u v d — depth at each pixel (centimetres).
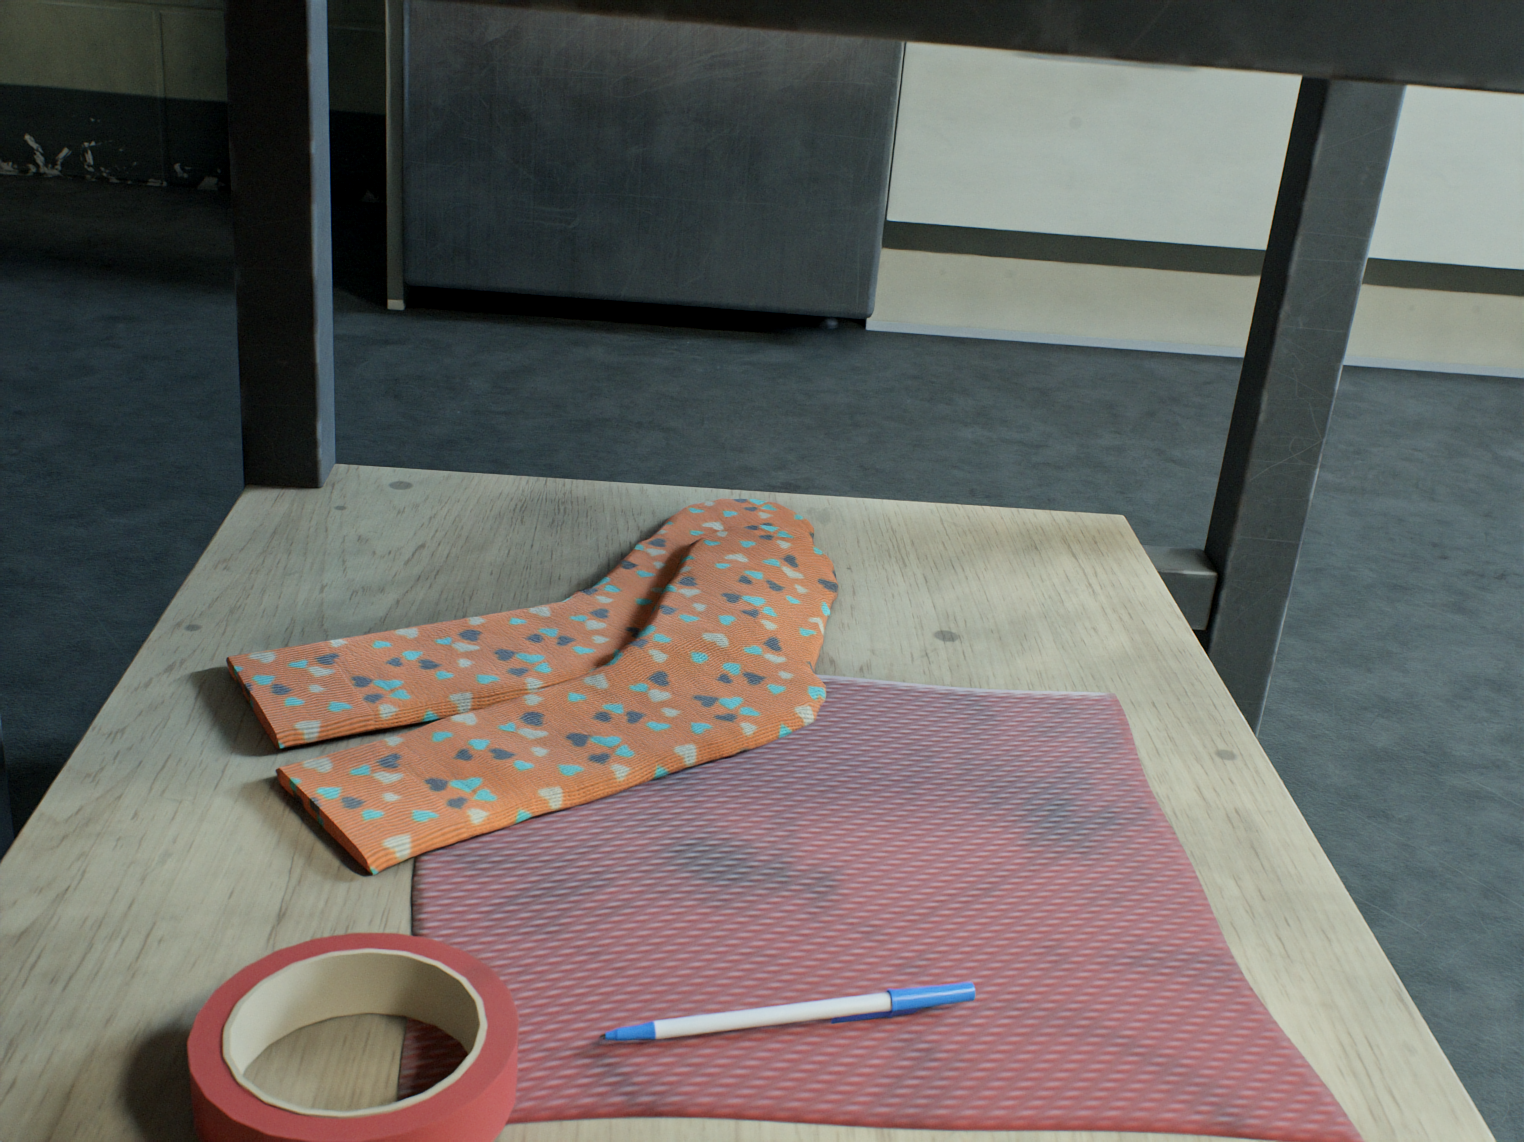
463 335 196.8
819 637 86.4
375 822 67.0
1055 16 42.4
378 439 163.9
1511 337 218.6
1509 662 140.4
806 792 73.7
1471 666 139.0
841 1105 56.0
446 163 193.0
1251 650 107.1
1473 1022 96.0
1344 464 182.7
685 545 94.8
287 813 68.8
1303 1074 59.5
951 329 214.4
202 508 145.3
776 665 82.3
